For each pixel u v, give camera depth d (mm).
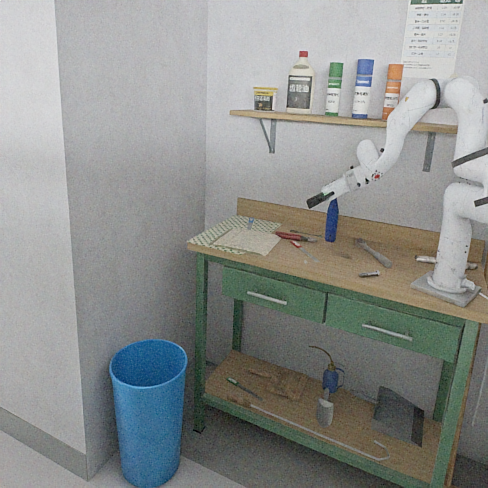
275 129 2019
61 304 1562
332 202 1812
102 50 1462
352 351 2110
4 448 1872
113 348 1766
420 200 1809
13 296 1685
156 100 1778
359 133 1857
